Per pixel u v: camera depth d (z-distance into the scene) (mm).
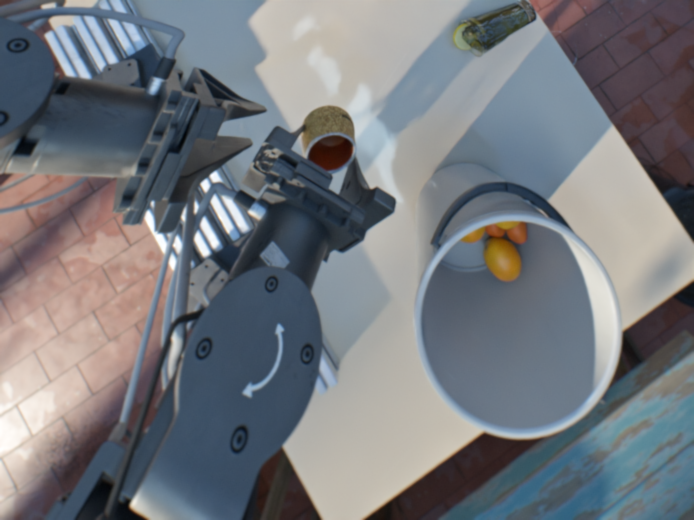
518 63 689
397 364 634
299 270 209
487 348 501
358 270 649
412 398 629
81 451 1315
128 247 1387
